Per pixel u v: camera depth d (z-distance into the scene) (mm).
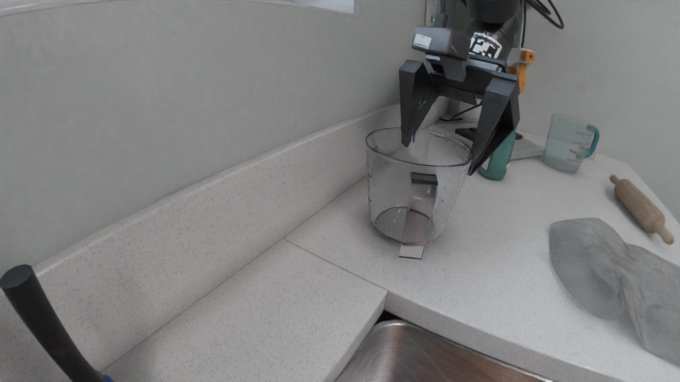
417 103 320
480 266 260
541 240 292
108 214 149
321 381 163
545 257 265
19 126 90
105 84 126
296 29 242
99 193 141
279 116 263
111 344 149
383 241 298
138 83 143
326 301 226
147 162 165
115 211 153
